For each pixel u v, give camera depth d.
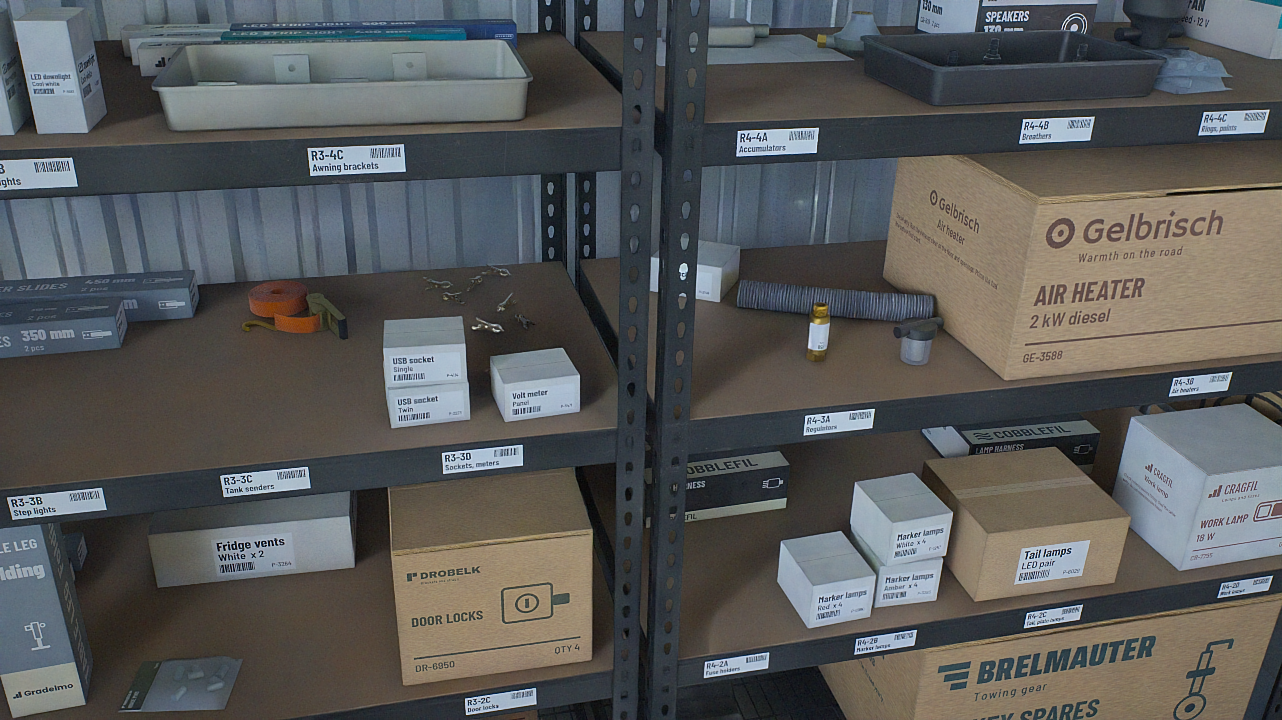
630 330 1.696
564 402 1.449
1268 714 2.024
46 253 2.031
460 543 1.483
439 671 1.565
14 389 1.480
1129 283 1.553
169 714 1.504
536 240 2.251
